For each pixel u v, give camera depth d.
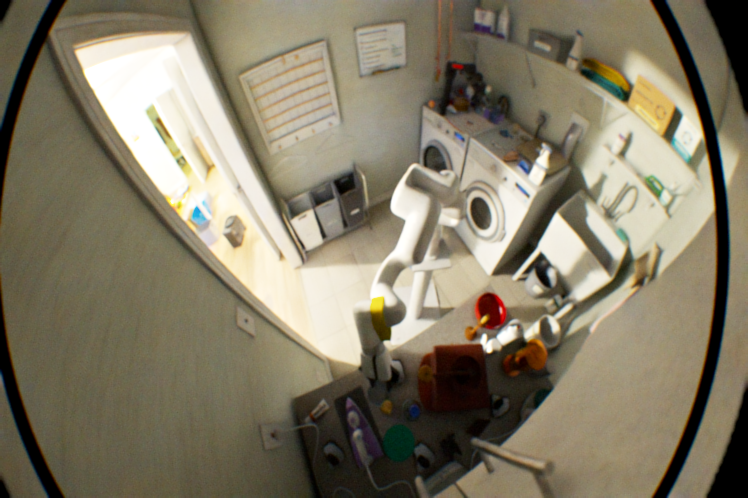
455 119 1.620
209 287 0.523
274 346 0.828
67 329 0.107
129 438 0.145
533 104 1.311
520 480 0.123
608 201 0.920
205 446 0.281
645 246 0.657
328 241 2.391
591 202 1.047
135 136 3.037
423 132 2.052
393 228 2.335
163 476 0.165
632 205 0.720
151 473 0.149
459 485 0.190
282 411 0.653
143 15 0.285
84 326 0.137
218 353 0.458
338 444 0.649
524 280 1.712
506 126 1.492
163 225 0.387
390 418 0.676
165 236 0.387
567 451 0.103
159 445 0.189
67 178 0.131
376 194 2.484
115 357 0.178
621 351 0.128
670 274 0.089
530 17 0.927
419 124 2.042
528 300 1.602
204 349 0.411
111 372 0.162
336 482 0.573
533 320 1.496
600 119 0.789
